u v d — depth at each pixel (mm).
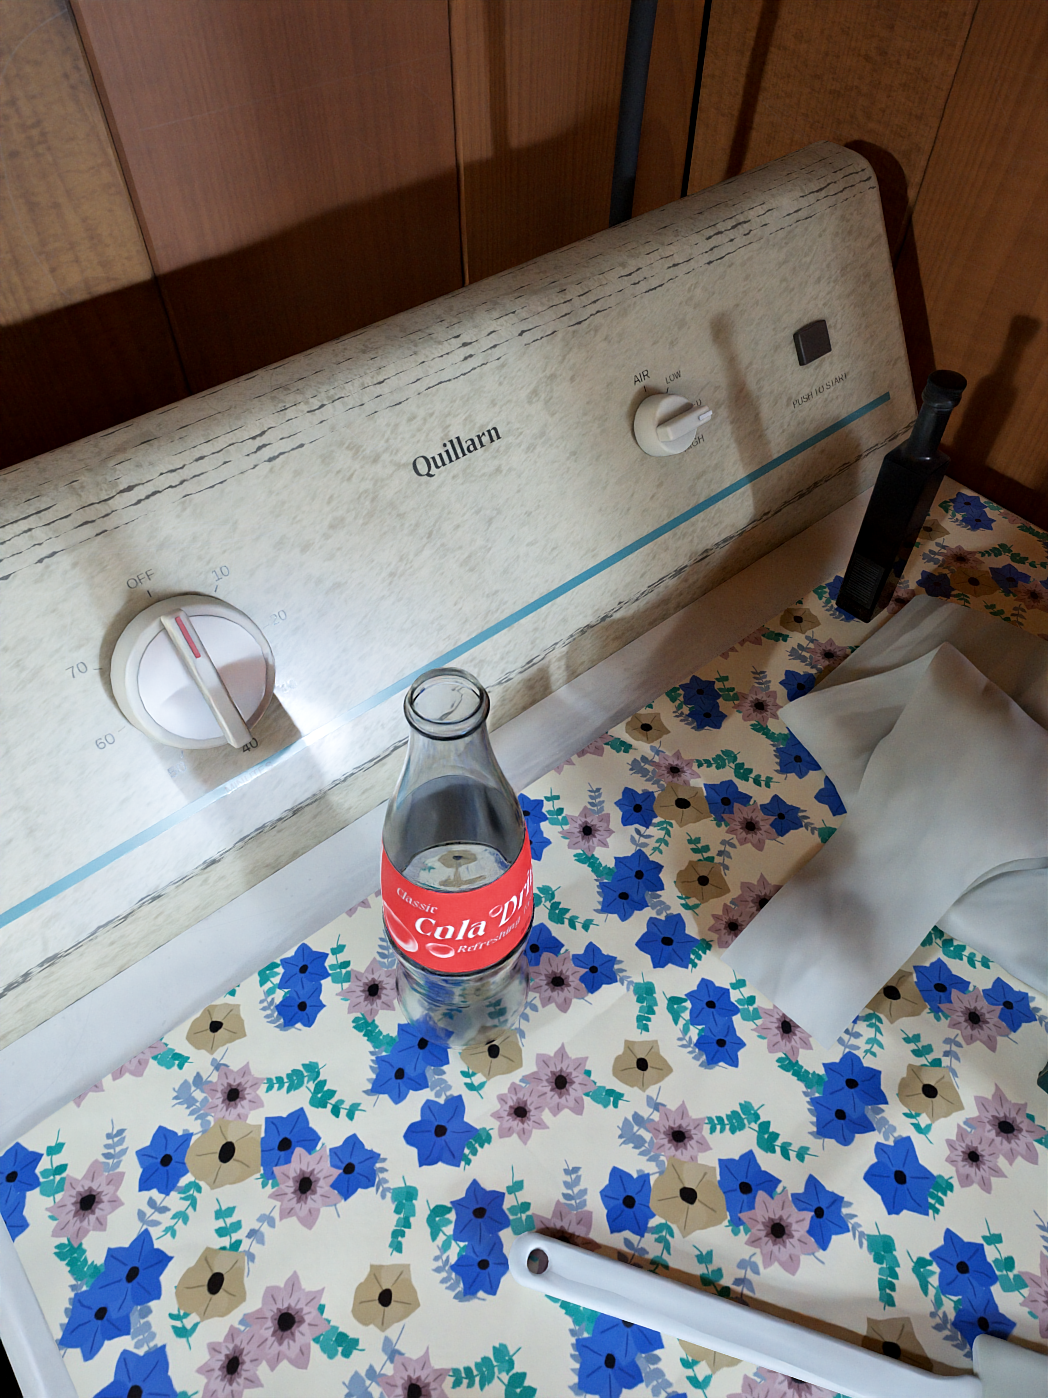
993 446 727
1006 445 719
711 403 575
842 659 576
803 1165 398
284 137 587
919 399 756
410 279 705
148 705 407
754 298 580
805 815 507
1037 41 582
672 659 578
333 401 453
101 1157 401
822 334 609
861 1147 401
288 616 456
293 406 446
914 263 705
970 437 738
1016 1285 373
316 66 575
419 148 648
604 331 526
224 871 463
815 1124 409
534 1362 357
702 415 533
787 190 588
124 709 412
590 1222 385
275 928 466
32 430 593
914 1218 387
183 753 440
